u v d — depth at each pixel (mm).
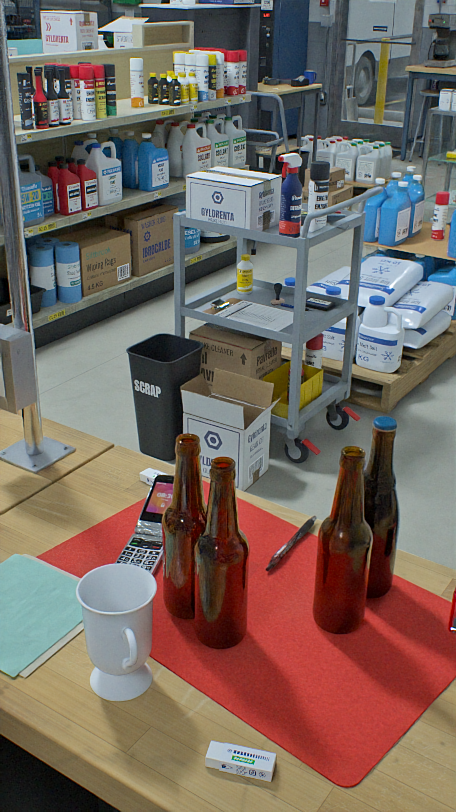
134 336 4361
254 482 3120
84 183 4121
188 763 839
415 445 3397
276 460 3273
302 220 3082
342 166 7053
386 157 7063
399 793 813
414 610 1044
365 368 3710
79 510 1230
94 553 1135
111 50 4602
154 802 801
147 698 914
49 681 933
